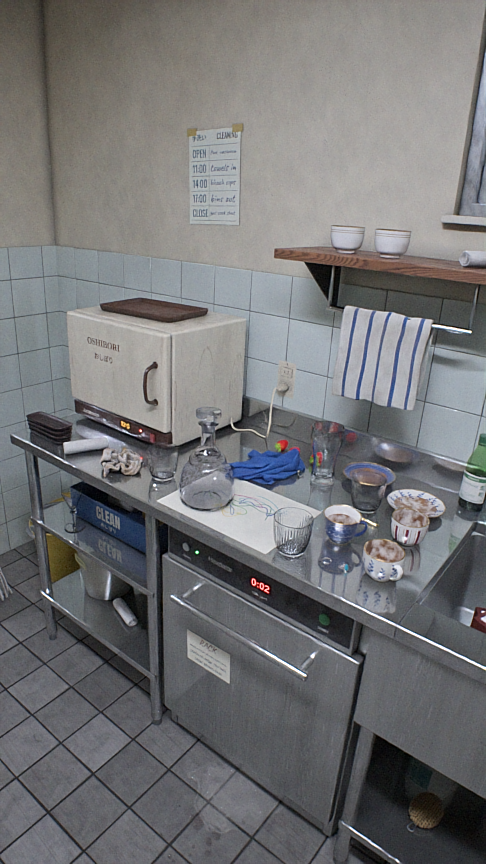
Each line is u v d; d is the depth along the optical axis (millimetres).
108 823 1443
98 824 1439
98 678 1901
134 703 1813
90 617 1863
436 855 1230
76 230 2203
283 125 1525
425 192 1344
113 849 1381
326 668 1201
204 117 1678
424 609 1043
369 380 1436
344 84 1388
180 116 1733
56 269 2346
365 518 1327
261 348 1790
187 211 1824
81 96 1978
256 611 1291
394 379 1390
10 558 2504
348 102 1396
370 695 1102
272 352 1767
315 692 1244
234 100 1598
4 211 2098
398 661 1034
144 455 1614
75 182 2127
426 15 1224
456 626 1002
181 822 1458
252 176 1634
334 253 1328
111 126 1928
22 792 1505
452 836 1272
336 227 1330
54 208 2251
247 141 1610
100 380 1707
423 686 1013
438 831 1283
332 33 1368
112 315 1676
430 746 1042
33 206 2186
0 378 2282
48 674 1903
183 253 1887
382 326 1369
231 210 1712
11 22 1907
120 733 1704
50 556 2298
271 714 1366
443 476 1497
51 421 1696
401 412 1548
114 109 1897
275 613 1256
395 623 1004
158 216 1910
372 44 1317
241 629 1344
